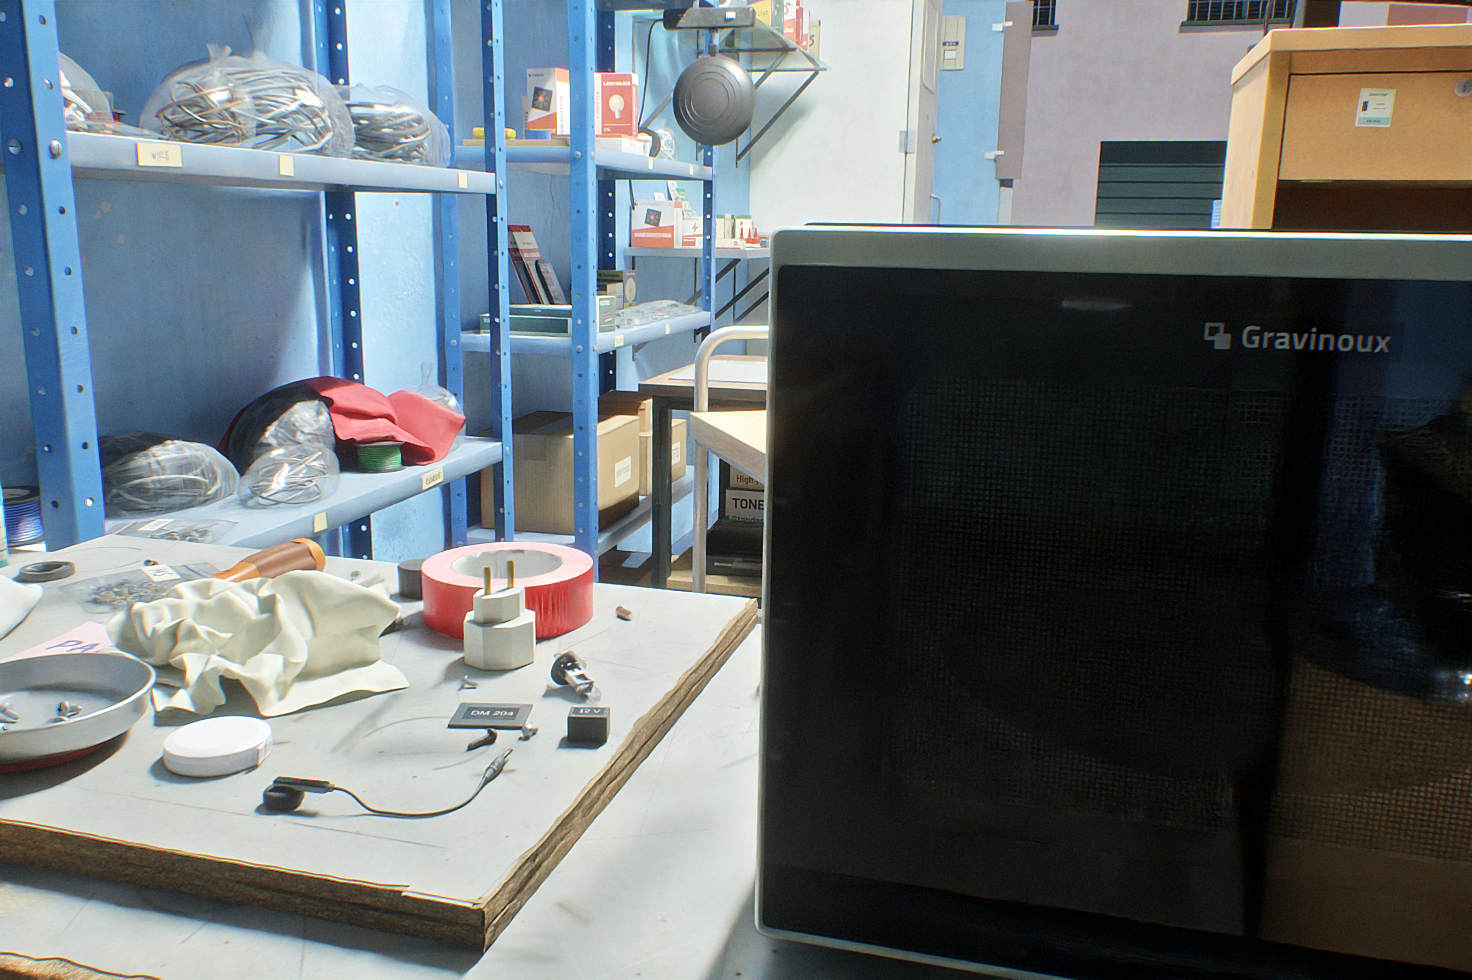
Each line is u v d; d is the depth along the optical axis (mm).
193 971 492
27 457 1446
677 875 569
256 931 520
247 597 799
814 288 437
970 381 806
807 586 460
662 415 2335
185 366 1694
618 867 576
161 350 1647
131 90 1564
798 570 459
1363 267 387
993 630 474
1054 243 410
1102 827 469
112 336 1561
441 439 1819
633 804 638
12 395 1420
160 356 1646
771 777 480
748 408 2283
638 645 815
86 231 1508
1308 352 398
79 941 512
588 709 668
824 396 443
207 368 1737
